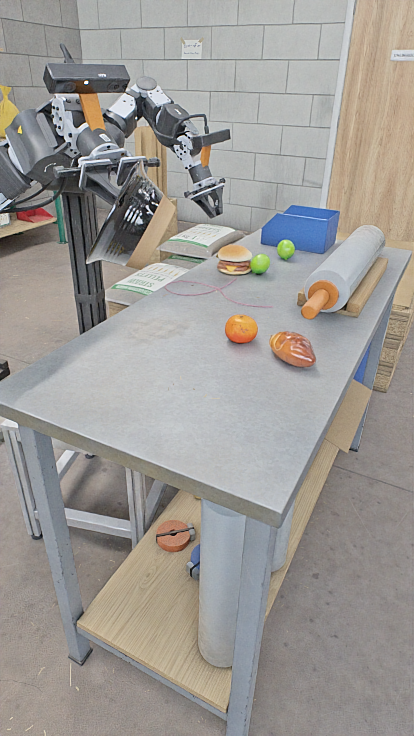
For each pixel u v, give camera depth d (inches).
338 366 36.40
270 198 184.39
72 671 48.16
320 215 64.37
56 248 169.28
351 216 173.67
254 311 44.92
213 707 39.80
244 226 194.51
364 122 158.47
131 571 49.78
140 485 52.28
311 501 58.76
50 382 33.57
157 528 54.66
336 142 165.05
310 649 50.57
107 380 33.96
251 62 166.06
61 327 115.20
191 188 197.81
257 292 49.06
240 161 183.34
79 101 28.93
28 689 46.64
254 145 178.22
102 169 27.67
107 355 37.07
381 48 147.47
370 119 157.29
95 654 49.63
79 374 34.57
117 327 41.33
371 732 44.18
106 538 62.27
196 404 31.66
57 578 42.13
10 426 52.09
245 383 34.03
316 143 168.06
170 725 44.30
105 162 27.55
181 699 46.19
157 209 24.50
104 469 73.35
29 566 58.43
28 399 31.73
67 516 58.15
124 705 45.63
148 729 43.98
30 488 57.37
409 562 60.15
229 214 195.18
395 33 144.25
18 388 32.83
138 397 32.22
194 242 127.96
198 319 43.11
